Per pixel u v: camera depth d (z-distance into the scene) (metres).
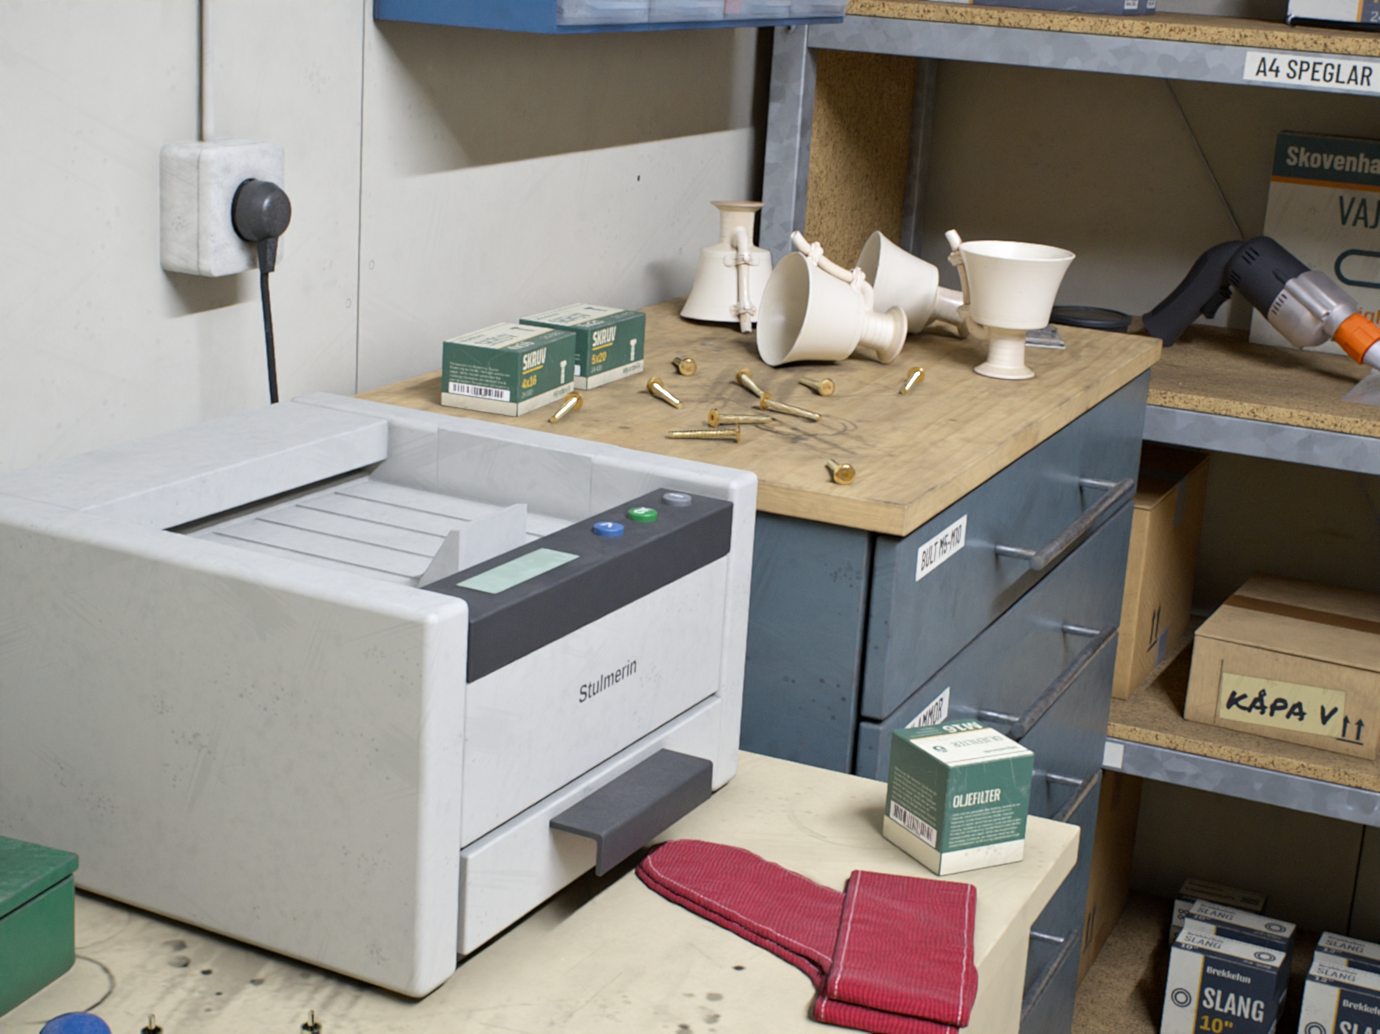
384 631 1.033
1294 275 2.261
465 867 1.088
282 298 1.567
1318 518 2.588
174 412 1.473
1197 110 2.542
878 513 1.437
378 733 1.048
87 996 1.069
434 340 1.776
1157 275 2.605
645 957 1.147
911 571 1.481
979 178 2.670
